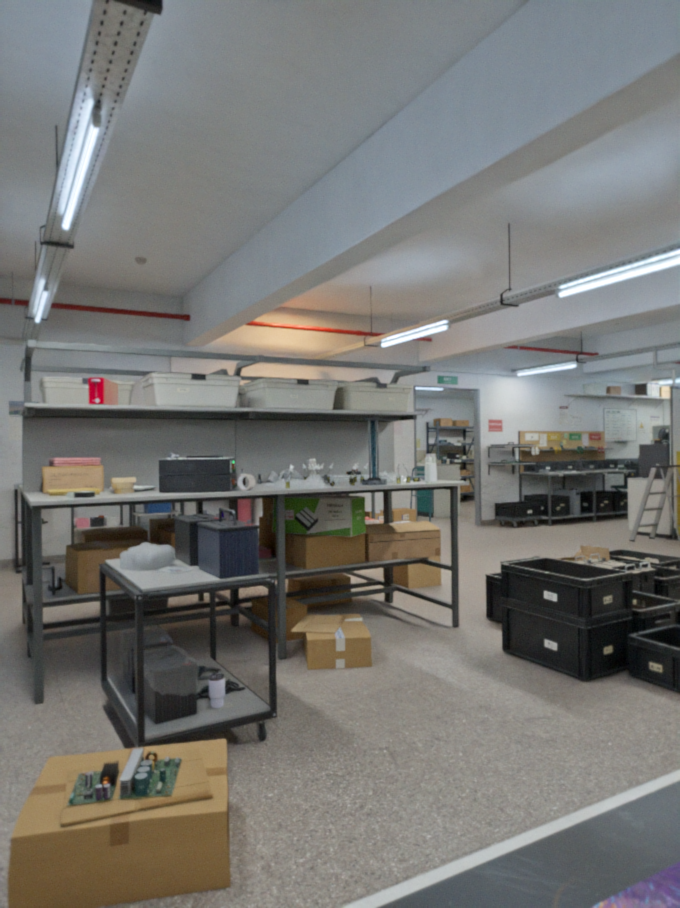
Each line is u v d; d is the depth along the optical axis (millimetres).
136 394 7436
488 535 8805
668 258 4068
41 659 3052
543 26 2620
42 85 3268
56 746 2604
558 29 2551
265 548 4676
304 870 1814
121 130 3732
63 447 3830
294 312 8418
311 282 4905
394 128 3601
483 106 2946
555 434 10640
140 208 4924
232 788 2262
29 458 3741
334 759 2465
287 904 1679
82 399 4003
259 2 2684
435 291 7621
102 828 1679
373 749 2543
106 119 2307
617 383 11503
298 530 4330
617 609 3382
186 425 4190
